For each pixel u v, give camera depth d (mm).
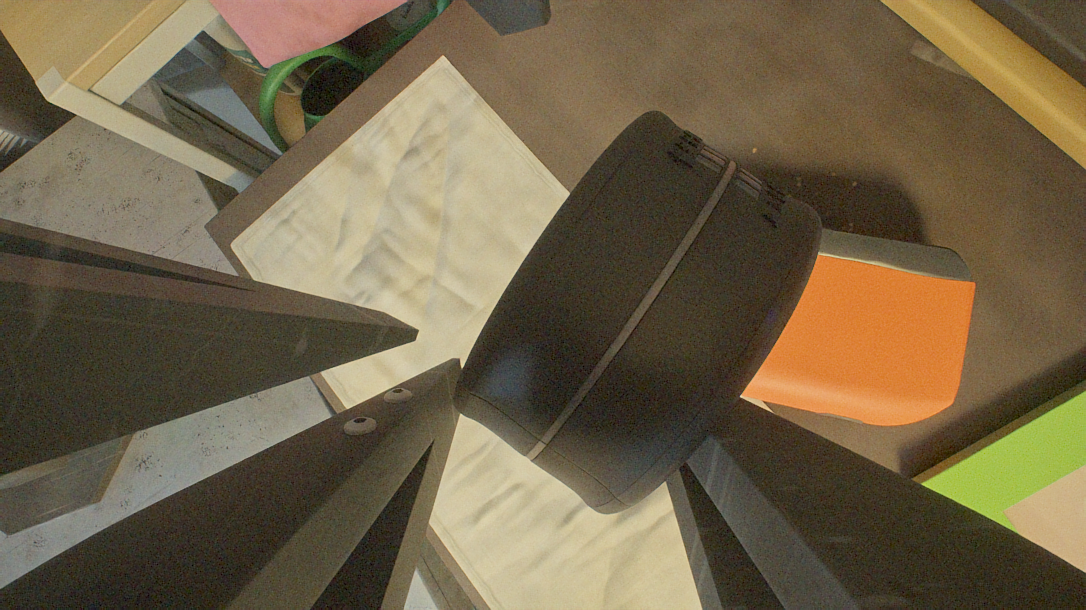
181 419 431
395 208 357
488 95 360
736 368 62
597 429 69
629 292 64
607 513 80
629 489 71
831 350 270
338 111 375
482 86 361
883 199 312
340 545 55
